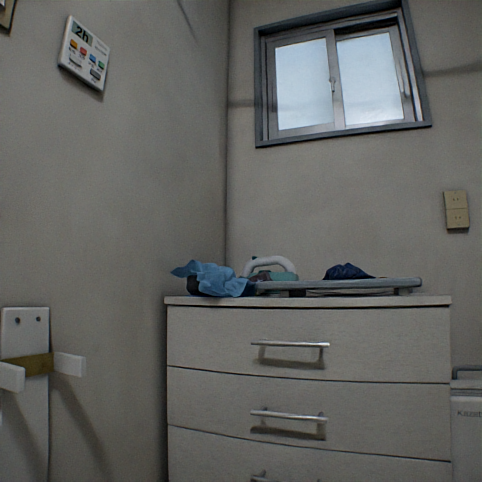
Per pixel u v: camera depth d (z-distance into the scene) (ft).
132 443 2.361
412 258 3.403
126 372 2.405
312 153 3.996
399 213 3.522
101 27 2.310
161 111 3.053
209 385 2.605
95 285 2.208
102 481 2.036
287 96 4.430
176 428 2.651
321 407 2.265
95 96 2.267
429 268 3.321
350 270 2.671
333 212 3.798
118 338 2.368
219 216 4.103
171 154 3.187
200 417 2.589
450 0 3.606
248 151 4.317
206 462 2.507
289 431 2.317
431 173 3.448
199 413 2.598
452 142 3.401
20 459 1.516
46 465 1.643
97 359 2.154
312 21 4.319
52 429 1.749
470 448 2.228
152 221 2.861
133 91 2.673
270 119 4.430
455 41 3.522
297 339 2.412
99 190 2.295
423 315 2.118
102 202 2.319
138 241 2.672
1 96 1.601
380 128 3.692
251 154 4.295
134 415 2.426
